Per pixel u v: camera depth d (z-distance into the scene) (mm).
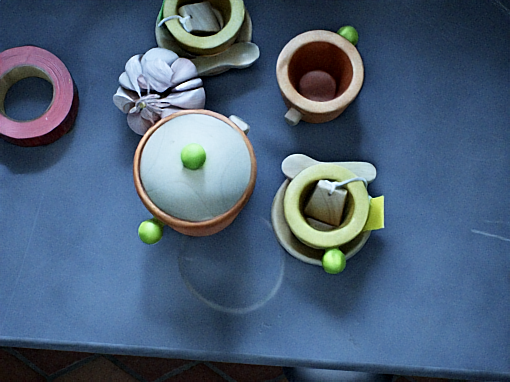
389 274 591
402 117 616
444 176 606
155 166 530
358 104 619
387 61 626
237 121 565
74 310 589
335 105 578
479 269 590
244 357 581
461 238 595
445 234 596
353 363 578
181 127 535
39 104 623
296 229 563
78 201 606
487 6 634
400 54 627
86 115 621
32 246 600
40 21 638
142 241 599
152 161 532
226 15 611
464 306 585
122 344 583
